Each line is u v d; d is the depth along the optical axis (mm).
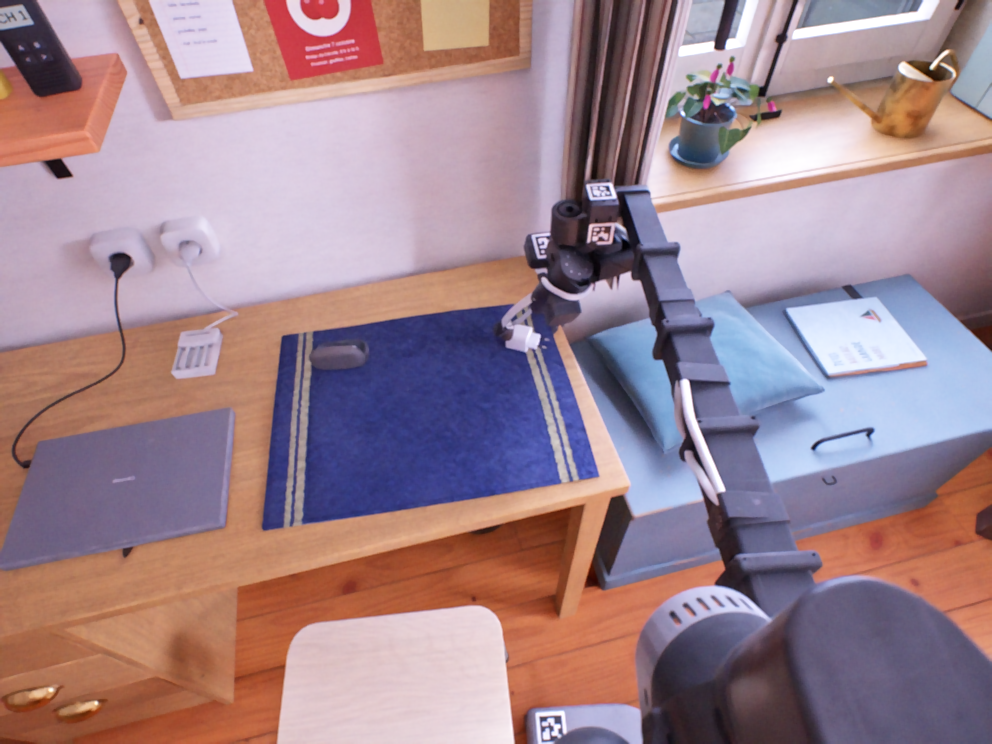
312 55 867
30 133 676
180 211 1022
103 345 1118
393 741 933
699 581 1520
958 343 1363
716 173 1299
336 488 900
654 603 1489
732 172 1299
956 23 1467
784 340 1389
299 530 864
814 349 1344
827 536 1583
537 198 1180
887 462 1288
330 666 1006
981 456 1717
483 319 1117
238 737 1337
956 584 1490
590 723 1190
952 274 1756
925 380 1299
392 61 901
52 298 1095
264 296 1209
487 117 1021
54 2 758
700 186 1271
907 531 1583
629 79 812
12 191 929
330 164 1020
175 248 1033
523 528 1630
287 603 1524
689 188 1267
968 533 1573
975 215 1560
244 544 853
